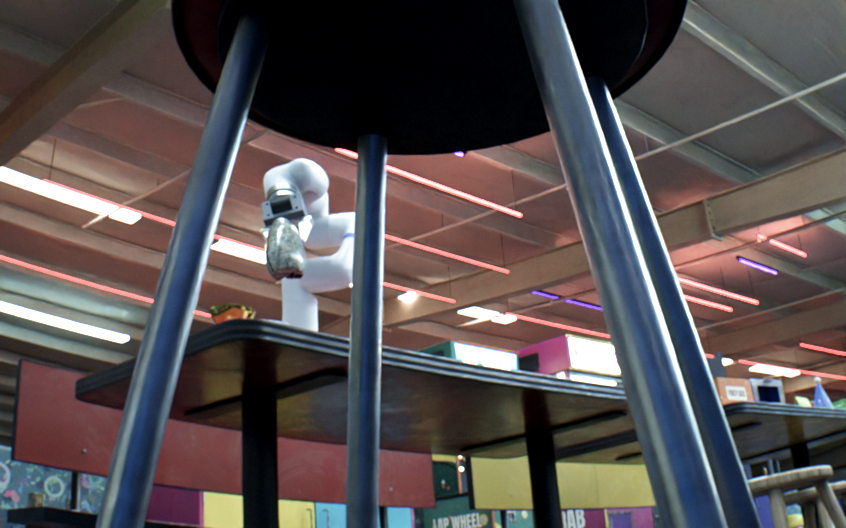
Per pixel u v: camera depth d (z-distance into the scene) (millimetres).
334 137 671
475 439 2360
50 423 2085
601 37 590
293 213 1917
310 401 1859
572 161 388
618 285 340
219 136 483
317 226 2197
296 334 1521
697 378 514
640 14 573
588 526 4934
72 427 2125
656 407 301
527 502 3153
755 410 2507
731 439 497
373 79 611
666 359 316
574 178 382
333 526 3966
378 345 603
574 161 387
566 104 408
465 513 4728
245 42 526
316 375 1661
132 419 377
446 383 1778
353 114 646
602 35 589
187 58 604
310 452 2628
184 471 2292
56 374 2174
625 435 2685
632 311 331
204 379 1680
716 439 493
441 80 618
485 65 607
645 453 296
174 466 2279
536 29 446
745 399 2638
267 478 1676
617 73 628
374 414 580
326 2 540
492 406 2001
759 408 2528
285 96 621
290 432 2153
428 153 701
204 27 572
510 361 5651
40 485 3576
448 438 2319
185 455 2323
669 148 8575
